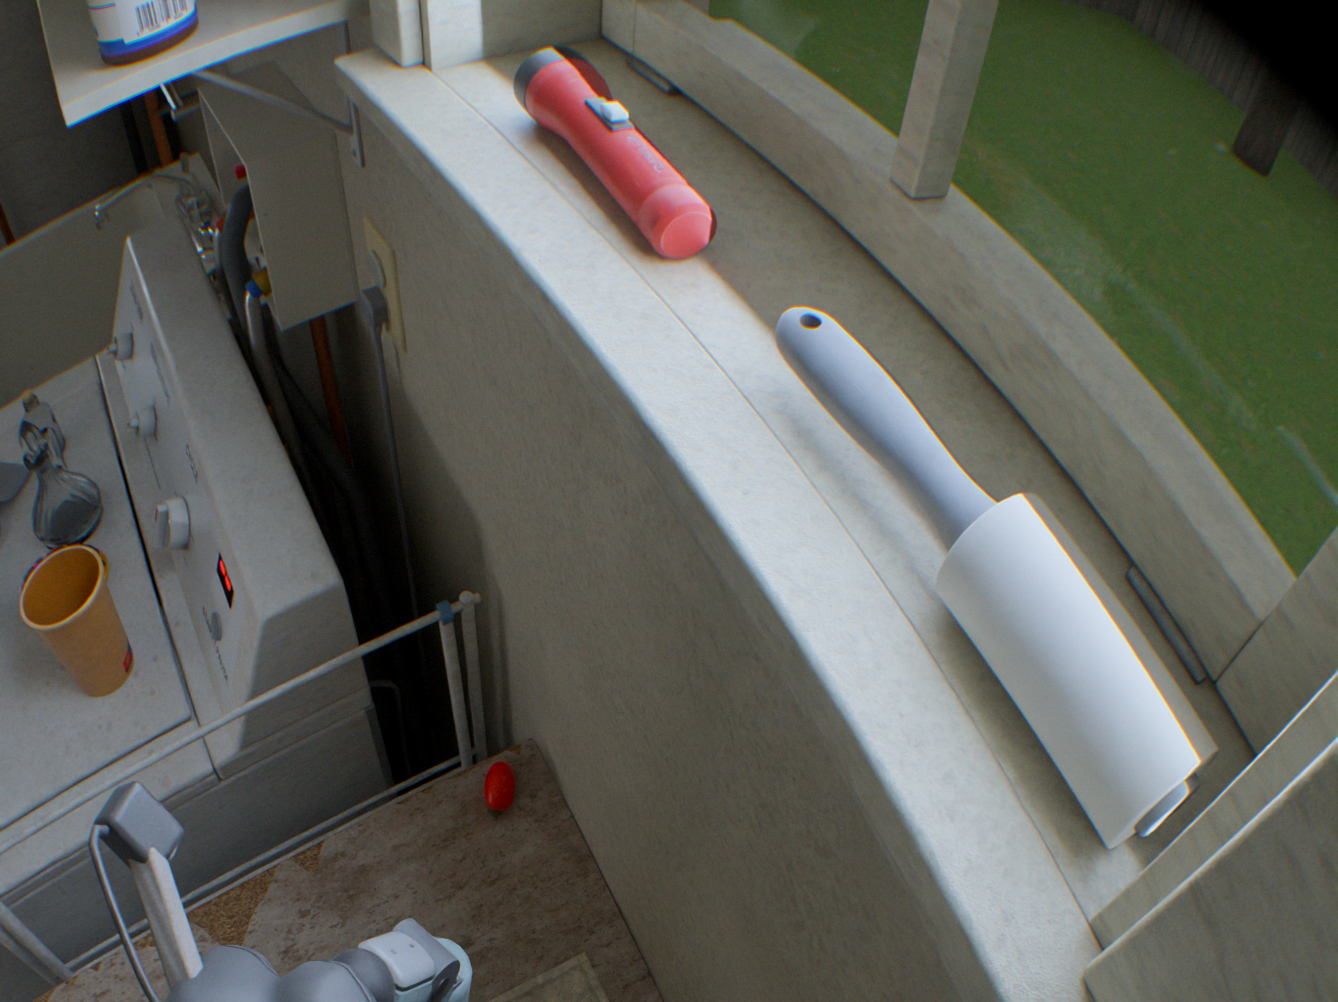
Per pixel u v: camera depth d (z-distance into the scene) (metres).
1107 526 0.352
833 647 0.328
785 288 0.387
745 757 0.527
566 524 0.631
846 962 0.509
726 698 0.518
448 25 0.427
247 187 0.785
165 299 0.927
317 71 0.643
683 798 0.647
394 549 1.291
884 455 0.324
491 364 0.621
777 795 0.509
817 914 0.521
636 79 0.451
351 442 1.268
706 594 0.485
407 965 0.342
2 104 1.311
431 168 0.422
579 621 0.694
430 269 0.642
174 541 0.922
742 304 0.382
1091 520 0.353
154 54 0.431
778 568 0.337
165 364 0.903
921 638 0.333
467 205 0.407
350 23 0.520
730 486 0.347
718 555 0.355
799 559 0.338
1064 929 0.301
